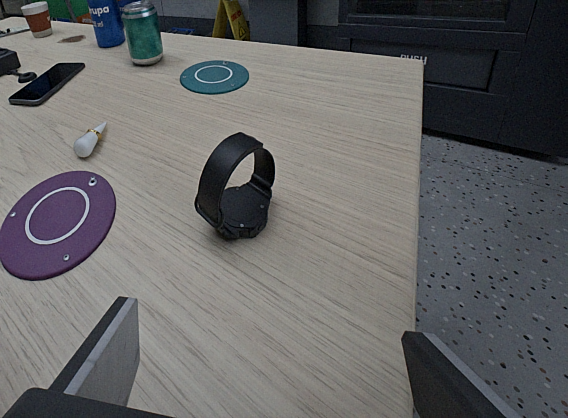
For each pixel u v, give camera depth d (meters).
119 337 0.093
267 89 0.422
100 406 0.053
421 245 1.045
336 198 0.251
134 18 0.526
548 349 0.774
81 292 0.217
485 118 1.303
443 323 0.852
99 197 0.290
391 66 0.422
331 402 0.150
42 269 0.234
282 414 0.149
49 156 0.367
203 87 0.449
